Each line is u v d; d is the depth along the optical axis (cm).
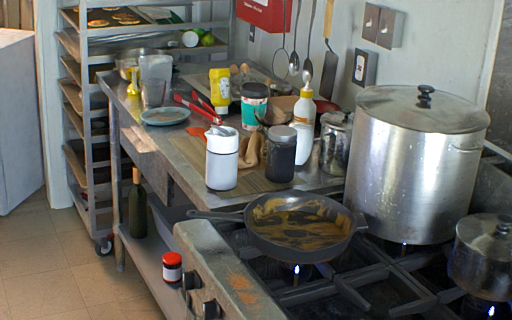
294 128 160.4
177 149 178.1
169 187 179.3
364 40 195.3
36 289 258.4
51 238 294.6
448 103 136.9
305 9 223.2
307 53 207.4
